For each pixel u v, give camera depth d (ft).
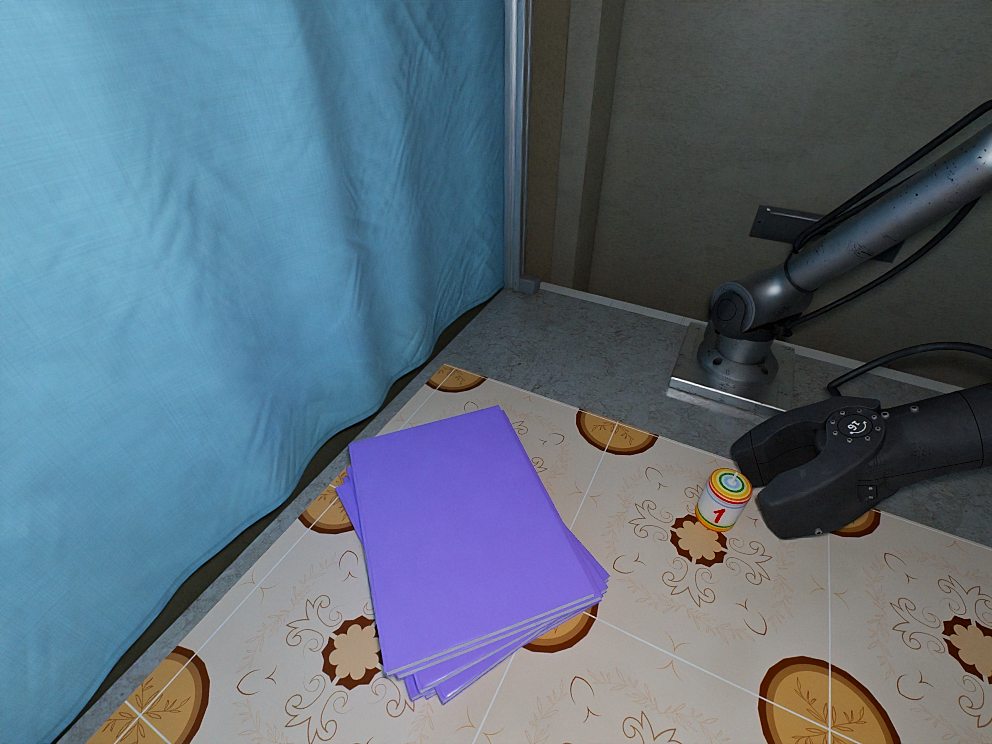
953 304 3.281
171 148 1.012
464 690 1.192
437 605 1.185
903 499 1.622
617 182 3.900
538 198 3.780
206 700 1.170
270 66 1.139
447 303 2.392
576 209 3.632
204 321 1.187
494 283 2.682
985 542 1.486
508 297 2.694
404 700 1.175
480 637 1.136
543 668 1.230
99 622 1.172
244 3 1.044
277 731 1.121
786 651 1.249
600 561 1.460
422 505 1.414
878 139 2.955
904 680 1.184
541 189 3.723
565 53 3.075
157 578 1.322
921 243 3.166
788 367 2.102
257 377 1.413
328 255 1.491
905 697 1.154
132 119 0.919
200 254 1.138
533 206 3.842
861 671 1.205
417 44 1.603
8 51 0.740
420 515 1.388
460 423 1.675
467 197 2.212
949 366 3.525
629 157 3.740
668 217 3.876
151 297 1.065
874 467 1.227
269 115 1.192
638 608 1.347
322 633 1.300
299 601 1.369
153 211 1.004
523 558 1.281
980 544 1.473
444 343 3.392
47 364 0.943
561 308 2.600
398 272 1.886
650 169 3.720
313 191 1.361
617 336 2.393
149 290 1.056
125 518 1.194
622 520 1.571
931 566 1.422
